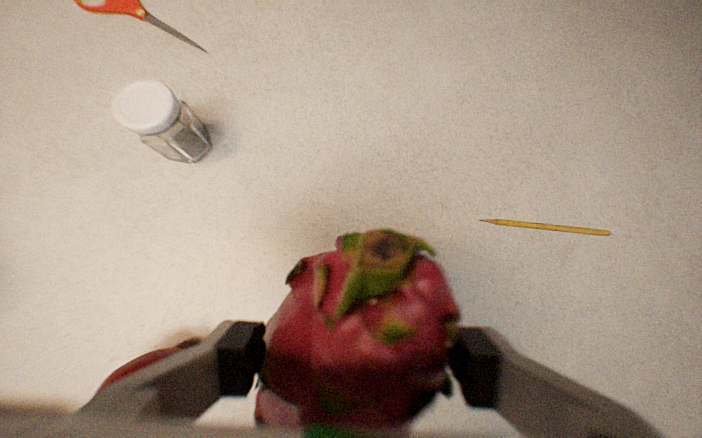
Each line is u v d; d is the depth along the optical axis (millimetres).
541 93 340
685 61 373
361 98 318
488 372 71
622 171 321
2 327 233
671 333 278
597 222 302
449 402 246
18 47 299
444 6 363
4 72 291
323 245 272
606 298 281
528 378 64
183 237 263
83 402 225
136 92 212
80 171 271
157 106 211
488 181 304
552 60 355
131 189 271
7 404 220
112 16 319
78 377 229
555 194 306
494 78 340
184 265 257
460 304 268
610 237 299
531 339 265
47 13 313
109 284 248
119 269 252
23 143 274
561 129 329
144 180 274
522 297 275
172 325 244
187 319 246
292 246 269
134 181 273
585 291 281
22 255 248
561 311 274
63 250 252
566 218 300
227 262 261
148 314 244
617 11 386
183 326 244
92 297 244
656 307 283
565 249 291
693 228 310
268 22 334
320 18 342
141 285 250
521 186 306
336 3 350
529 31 364
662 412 258
